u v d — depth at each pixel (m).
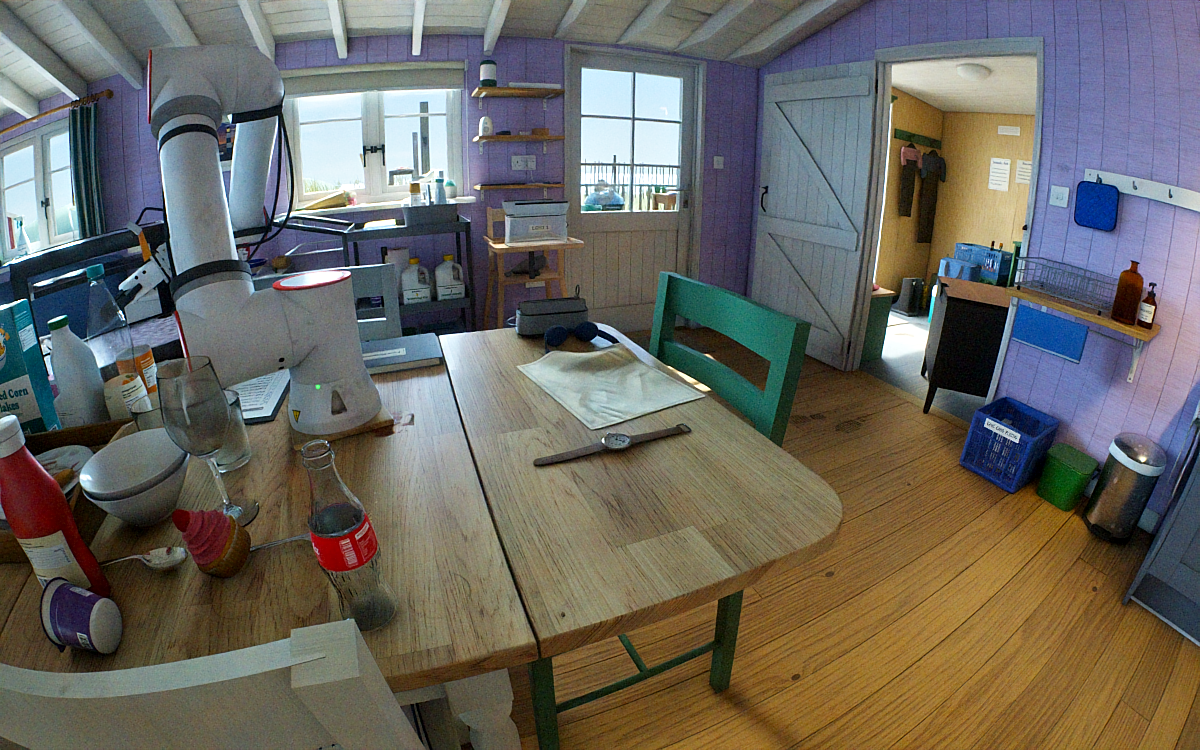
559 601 0.412
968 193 4.043
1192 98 0.885
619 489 0.578
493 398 0.801
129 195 1.889
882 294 2.921
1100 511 1.324
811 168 2.823
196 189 0.512
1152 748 0.510
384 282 1.137
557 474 0.604
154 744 0.142
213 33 1.715
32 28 0.900
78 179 1.606
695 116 3.152
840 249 2.760
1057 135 1.504
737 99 3.184
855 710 0.924
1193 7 0.709
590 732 0.918
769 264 3.349
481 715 0.442
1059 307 1.412
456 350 1.008
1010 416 1.804
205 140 0.528
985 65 2.567
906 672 1.000
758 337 0.796
